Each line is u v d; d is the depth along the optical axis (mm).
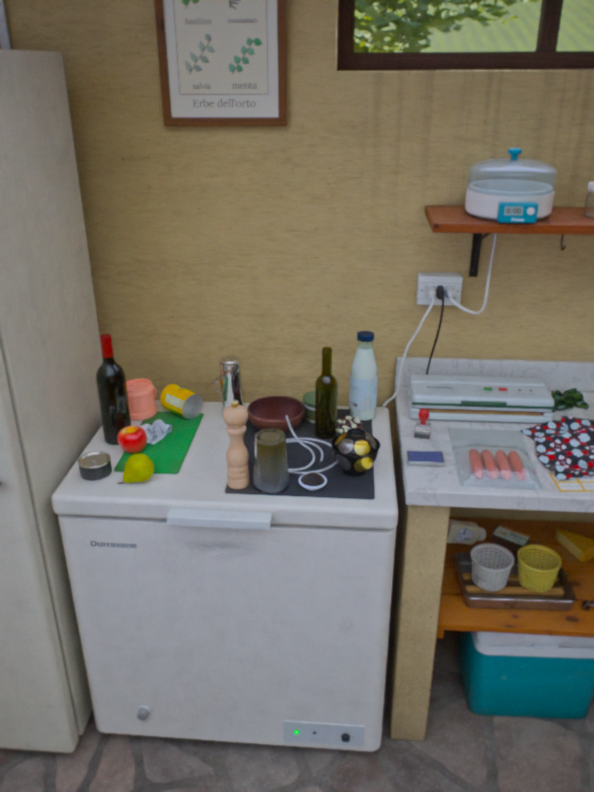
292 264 2018
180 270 2055
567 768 1939
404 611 1816
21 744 1941
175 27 1767
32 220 1590
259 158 1900
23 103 1529
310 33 1759
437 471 1685
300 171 1905
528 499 1593
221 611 1766
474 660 2028
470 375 2094
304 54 1781
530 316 2025
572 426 1839
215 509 1627
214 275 2053
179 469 1752
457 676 2234
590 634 1840
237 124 1846
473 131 1826
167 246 2027
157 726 1970
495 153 1844
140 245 2033
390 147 1858
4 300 1473
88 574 1751
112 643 1846
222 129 1876
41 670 1807
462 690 2184
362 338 1883
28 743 1936
